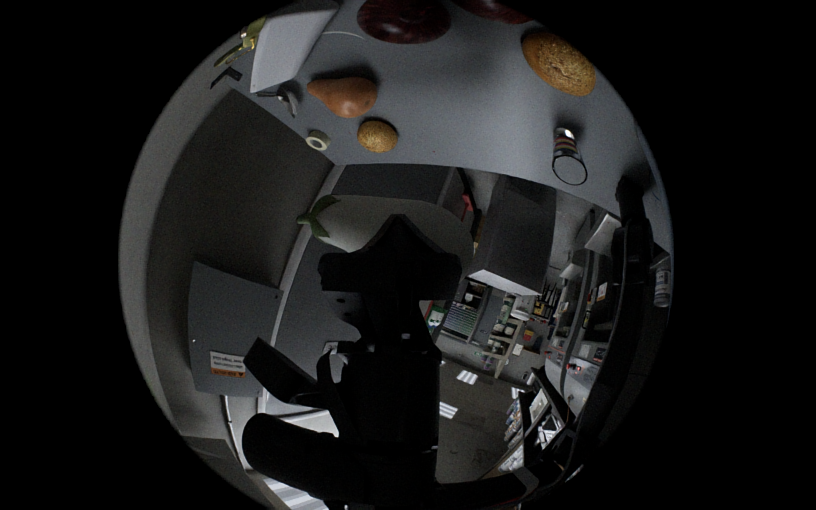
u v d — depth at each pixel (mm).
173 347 262
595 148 115
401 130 302
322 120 323
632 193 88
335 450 69
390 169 972
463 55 113
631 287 87
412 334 133
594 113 70
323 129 356
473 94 171
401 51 133
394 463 62
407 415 82
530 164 239
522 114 161
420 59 141
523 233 1229
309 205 684
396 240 136
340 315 92
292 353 765
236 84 166
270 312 555
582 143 129
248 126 382
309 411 905
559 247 2059
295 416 799
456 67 137
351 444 74
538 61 57
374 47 130
